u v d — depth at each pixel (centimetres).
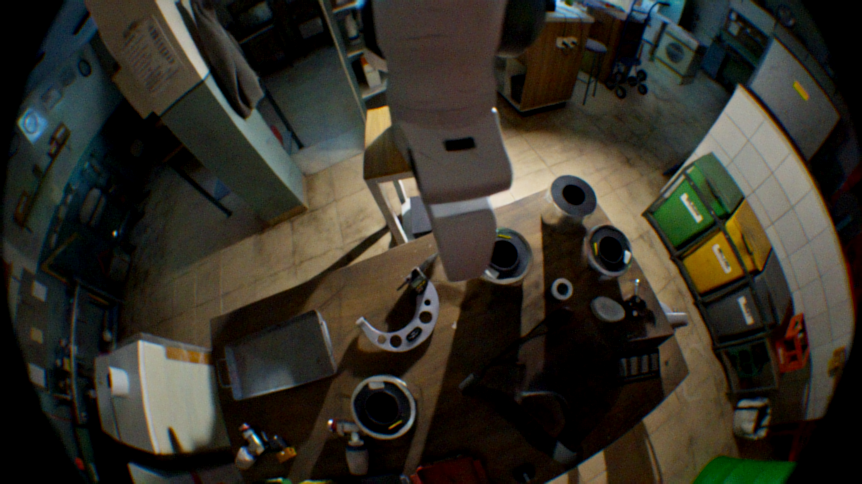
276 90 304.1
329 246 166.9
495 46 13.8
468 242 19.6
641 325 48.1
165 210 220.8
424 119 16.4
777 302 46.1
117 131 198.0
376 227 170.0
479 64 14.1
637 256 138.5
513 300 56.3
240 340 54.3
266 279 159.4
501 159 16.0
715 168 89.7
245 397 47.6
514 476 36.0
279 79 324.7
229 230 185.9
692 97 225.5
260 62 327.0
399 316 57.4
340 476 38.6
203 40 67.4
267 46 330.0
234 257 171.6
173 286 164.2
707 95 231.7
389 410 47.0
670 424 81.1
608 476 76.2
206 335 140.2
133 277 176.6
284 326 57.2
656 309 49.0
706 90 239.7
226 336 57.2
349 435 44.2
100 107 142.6
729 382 77.0
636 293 50.6
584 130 196.5
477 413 45.1
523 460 38.2
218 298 155.0
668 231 131.2
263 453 39.2
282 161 159.1
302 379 50.9
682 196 111.1
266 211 165.5
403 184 185.1
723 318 88.0
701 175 92.1
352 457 37.6
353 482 36.4
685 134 188.6
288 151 187.0
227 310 149.7
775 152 48.9
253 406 47.2
